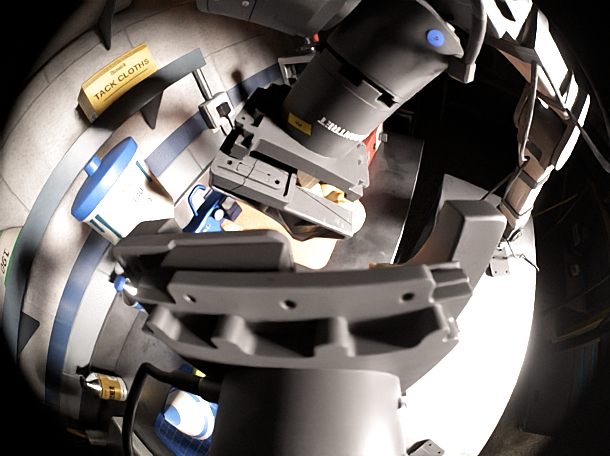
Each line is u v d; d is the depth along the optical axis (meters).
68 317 0.252
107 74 0.156
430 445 0.200
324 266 0.472
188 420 0.265
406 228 1.471
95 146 0.173
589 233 0.488
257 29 0.512
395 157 0.620
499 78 1.268
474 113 1.746
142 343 0.425
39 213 0.104
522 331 0.268
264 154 0.116
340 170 0.128
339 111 0.095
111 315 0.387
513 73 1.103
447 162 1.752
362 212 0.227
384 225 0.498
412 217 1.509
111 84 0.174
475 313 0.340
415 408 0.269
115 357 0.387
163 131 0.439
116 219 0.139
